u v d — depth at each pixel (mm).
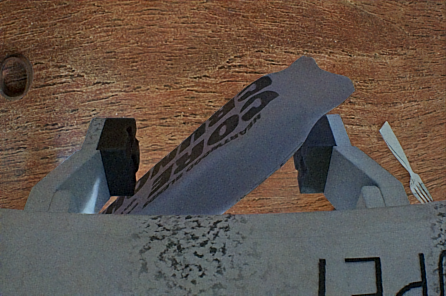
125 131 122
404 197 96
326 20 508
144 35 451
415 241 76
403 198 96
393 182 101
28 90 412
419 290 67
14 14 400
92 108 456
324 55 521
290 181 560
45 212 87
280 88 128
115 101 462
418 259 73
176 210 113
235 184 111
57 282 72
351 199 113
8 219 83
